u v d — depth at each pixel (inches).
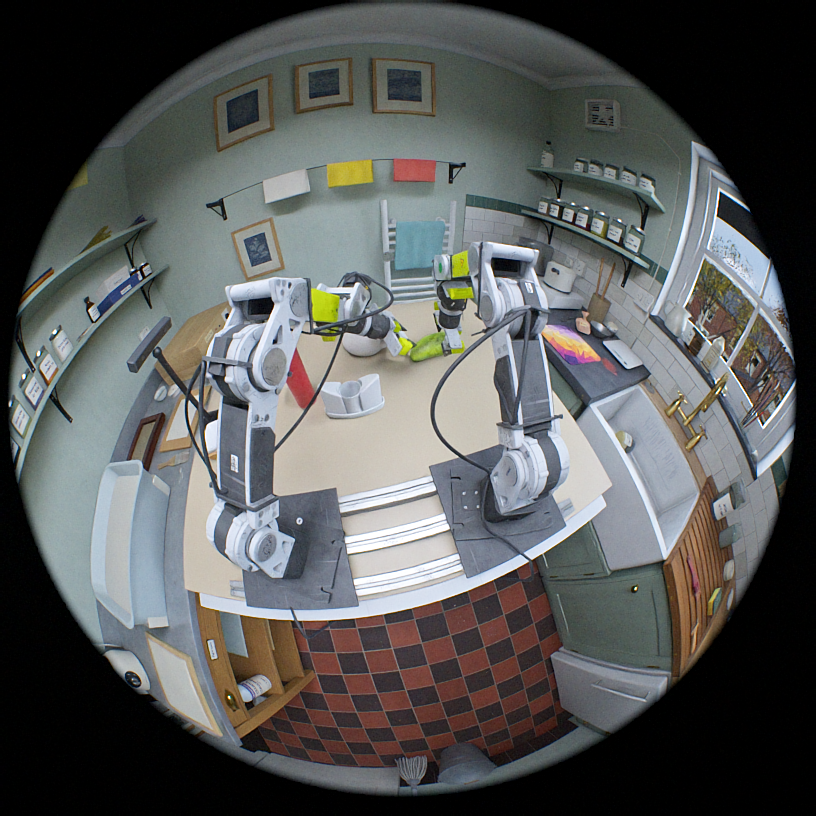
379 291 49.23
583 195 23.94
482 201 35.49
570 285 31.92
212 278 33.80
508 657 21.78
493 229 41.02
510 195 34.44
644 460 22.64
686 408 16.38
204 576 9.50
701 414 13.07
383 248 39.11
